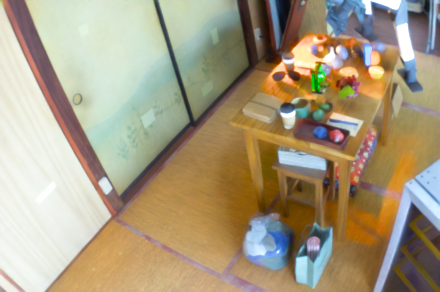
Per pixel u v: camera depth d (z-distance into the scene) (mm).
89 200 2220
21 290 1864
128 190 2550
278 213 2191
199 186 2474
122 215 2411
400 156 2290
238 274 1947
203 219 2270
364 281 1743
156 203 2435
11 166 1710
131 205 2462
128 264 2120
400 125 2491
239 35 3103
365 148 2191
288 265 1925
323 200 2010
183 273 2015
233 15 2960
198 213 2311
